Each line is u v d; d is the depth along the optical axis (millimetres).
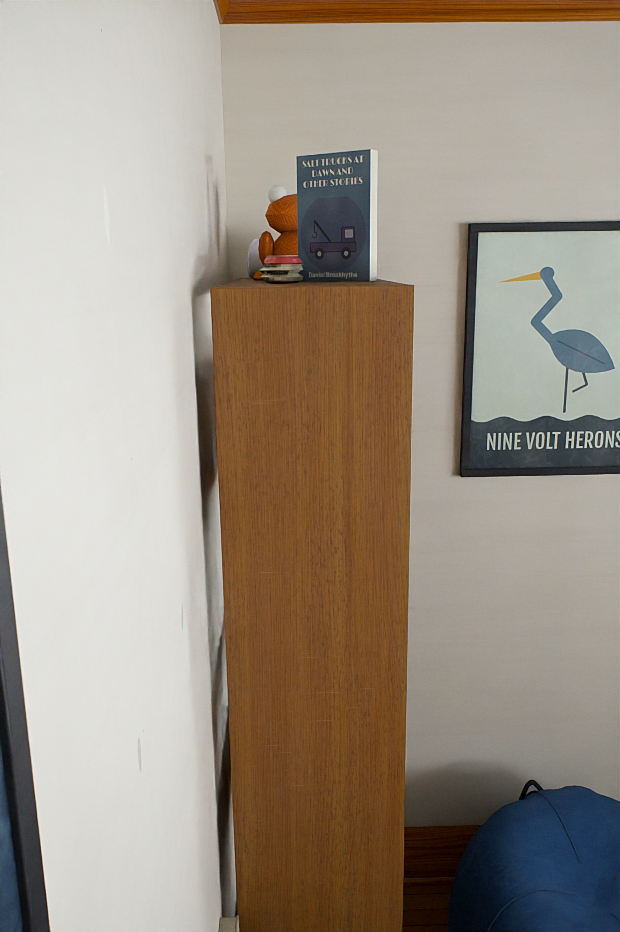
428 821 2378
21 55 431
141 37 802
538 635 2236
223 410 1203
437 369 2042
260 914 1433
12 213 411
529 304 1990
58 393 487
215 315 1168
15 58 421
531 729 2310
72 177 529
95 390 581
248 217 1937
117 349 659
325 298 1166
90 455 562
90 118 582
